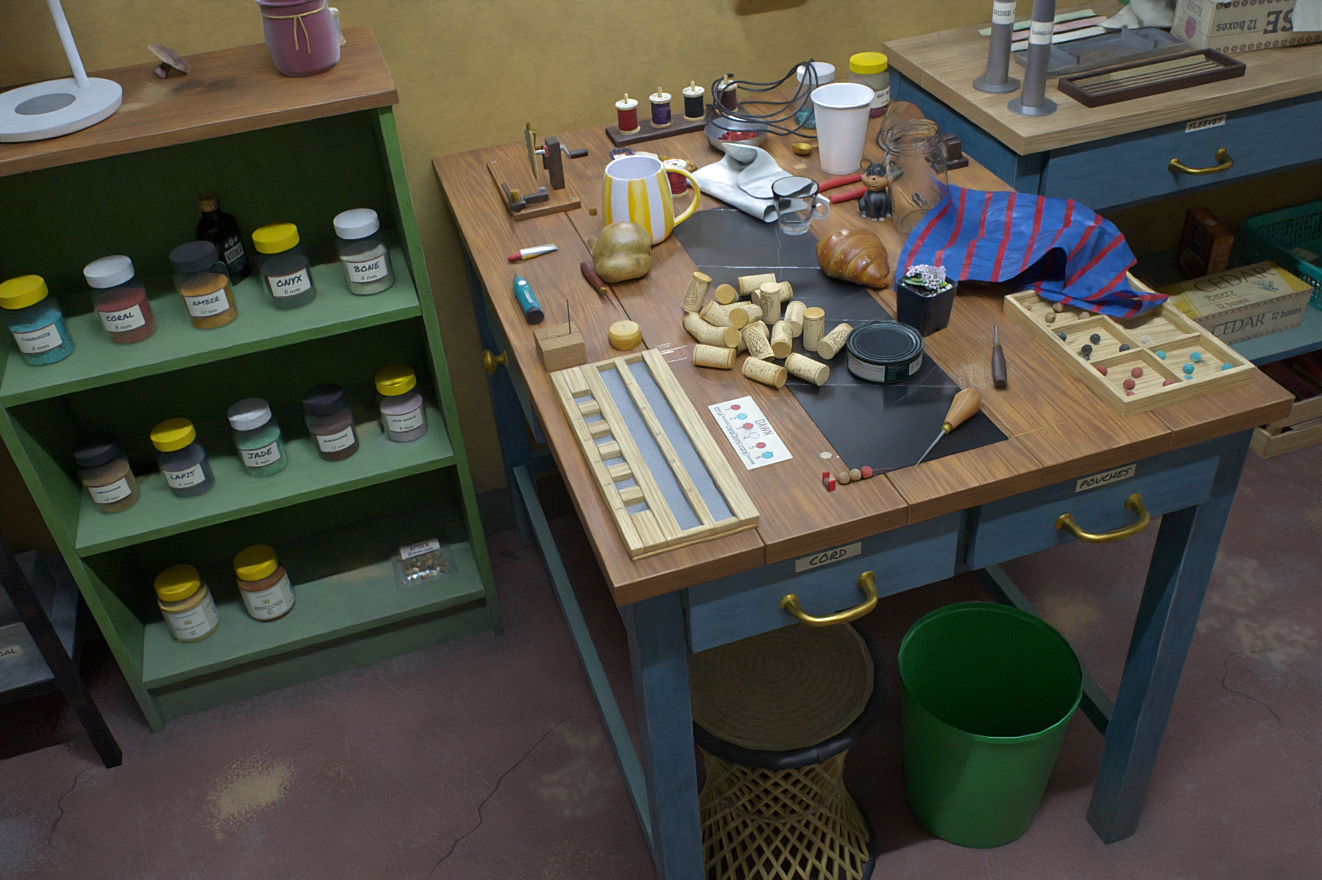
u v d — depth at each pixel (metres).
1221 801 1.777
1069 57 1.856
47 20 1.610
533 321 1.455
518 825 1.827
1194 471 1.270
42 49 1.628
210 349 1.661
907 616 2.118
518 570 2.282
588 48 1.869
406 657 2.122
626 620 1.204
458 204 1.745
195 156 1.763
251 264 1.855
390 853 1.803
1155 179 1.814
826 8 1.957
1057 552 2.221
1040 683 1.743
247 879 1.784
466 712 2.012
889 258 1.531
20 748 2.016
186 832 1.858
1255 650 2.002
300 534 2.212
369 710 2.030
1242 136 1.820
